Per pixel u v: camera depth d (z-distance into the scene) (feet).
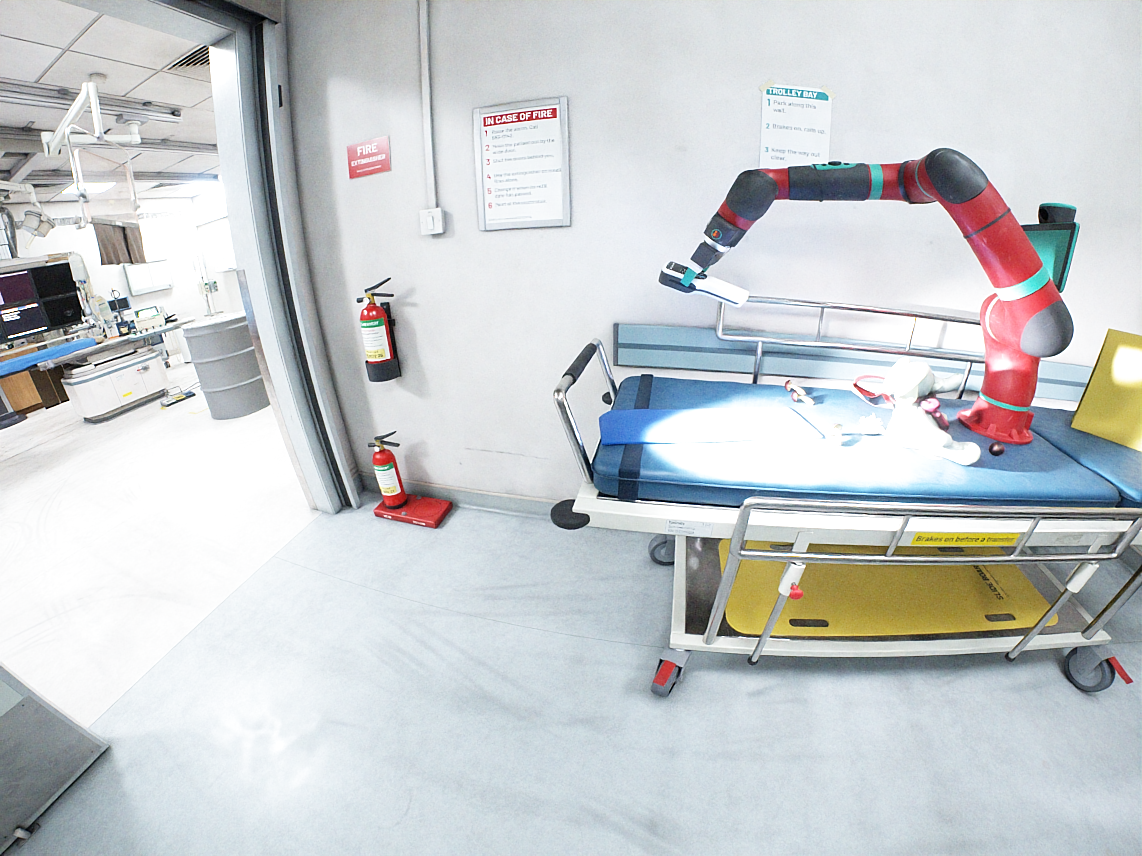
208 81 6.737
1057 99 2.240
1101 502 1.732
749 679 3.302
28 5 2.698
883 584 3.438
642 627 4.014
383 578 4.662
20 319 8.187
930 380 2.306
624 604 4.329
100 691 2.561
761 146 3.315
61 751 1.737
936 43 2.406
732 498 2.370
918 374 2.218
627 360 4.526
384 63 3.598
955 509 1.850
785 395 3.490
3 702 1.472
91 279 13.286
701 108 3.287
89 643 3.018
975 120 2.612
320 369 5.447
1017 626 2.606
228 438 8.350
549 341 4.707
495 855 1.989
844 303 3.483
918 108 2.741
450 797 2.376
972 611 2.895
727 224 2.577
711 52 3.013
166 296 17.404
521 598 4.445
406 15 3.303
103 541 4.658
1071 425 2.598
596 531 5.554
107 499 5.732
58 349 7.918
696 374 4.489
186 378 13.609
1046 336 1.789
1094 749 1.798
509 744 2.835
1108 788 1.515
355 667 3.449
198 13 2.478
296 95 3.913
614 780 2.532
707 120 3.328
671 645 3.186
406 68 3.595
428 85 3.613
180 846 1.631
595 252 4.157
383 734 2.827
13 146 5.262
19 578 3.599
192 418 9.570
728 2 2.743
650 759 2.681
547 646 3.824
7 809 1.272
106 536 4.777
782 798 2.234
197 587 4.145
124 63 4.898
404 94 3.739
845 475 2.254
